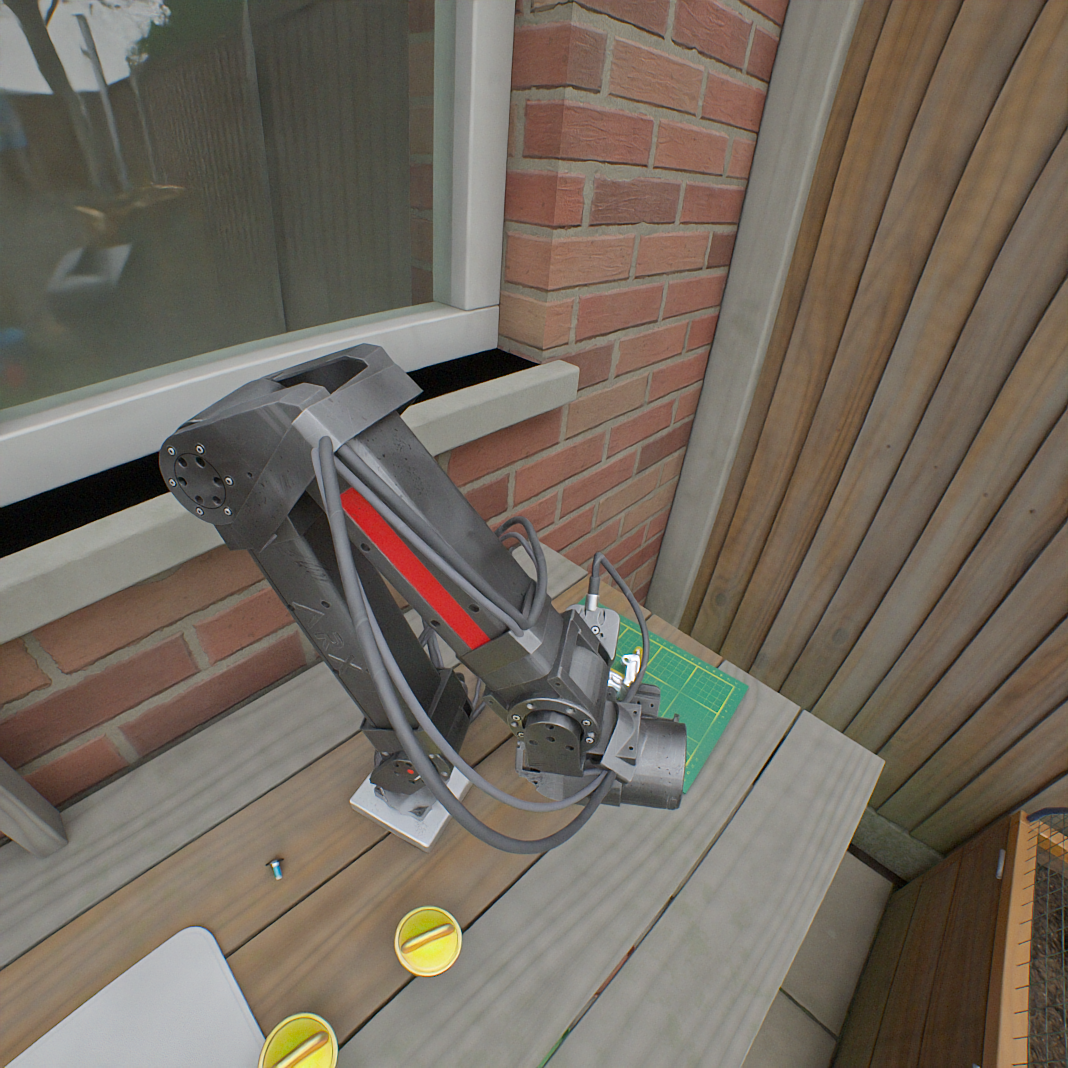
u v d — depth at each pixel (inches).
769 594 47.06
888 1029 32.04
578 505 36.99
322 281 62.40
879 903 44.74
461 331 26.79
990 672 35.13
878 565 38.80
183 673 20.21
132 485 16.99
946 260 28.34
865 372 34.47
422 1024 13.90
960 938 31.16
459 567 10.34
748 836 19.05
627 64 21.61
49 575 13.70
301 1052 11.76
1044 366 26.94
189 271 61.52
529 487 31.82
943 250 28.21
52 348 54.27
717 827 19.36
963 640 35.93
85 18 43.93
